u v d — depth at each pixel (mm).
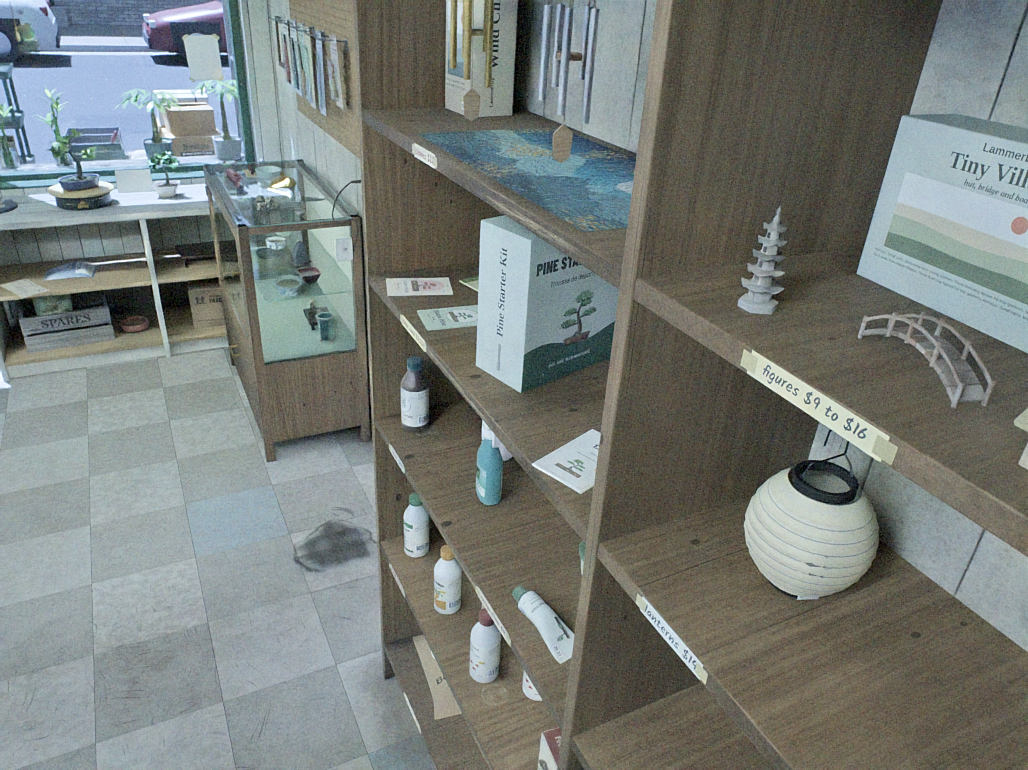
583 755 1007
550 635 1163
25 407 3245
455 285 1518
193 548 2547
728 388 841
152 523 2645
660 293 680
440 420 1713
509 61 1363
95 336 3583
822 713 680
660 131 646
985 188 617
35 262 3616
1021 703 701
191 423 3205
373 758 1918
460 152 1120
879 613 791
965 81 714
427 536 1828
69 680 2071
